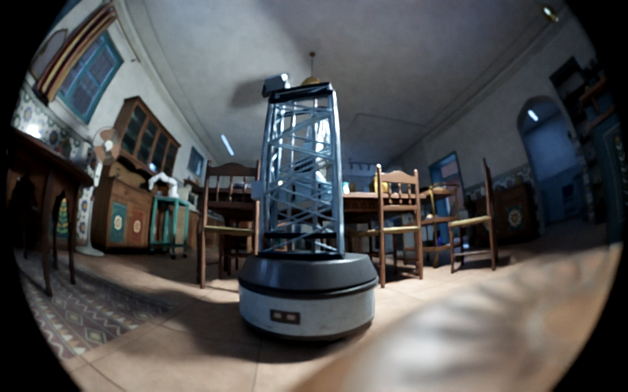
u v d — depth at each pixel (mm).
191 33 1752
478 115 2802
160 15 1247
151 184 2234
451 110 3451
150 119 2081
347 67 2726
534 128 2674
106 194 1276
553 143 2090
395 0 1471
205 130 4308
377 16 1763
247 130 4503
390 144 5266
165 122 2865
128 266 1037
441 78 2661
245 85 3030
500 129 2311
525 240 1569
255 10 1659
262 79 2936
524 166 1857
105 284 501
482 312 86
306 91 944
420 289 1041
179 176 3676
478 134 2870
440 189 1910
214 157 5841
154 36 1516
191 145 4161
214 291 1037
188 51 2046
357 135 4808
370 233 1476
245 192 1262
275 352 444
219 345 427
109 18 596
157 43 1659
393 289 1153
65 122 622
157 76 2240
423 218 2220
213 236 4491
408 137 4827
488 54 1797
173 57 2055
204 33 1825
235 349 425
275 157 950
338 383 54
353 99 3510
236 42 2116
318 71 2826
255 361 378
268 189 801
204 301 815
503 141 2277
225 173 1256
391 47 2244
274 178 874
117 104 1479
